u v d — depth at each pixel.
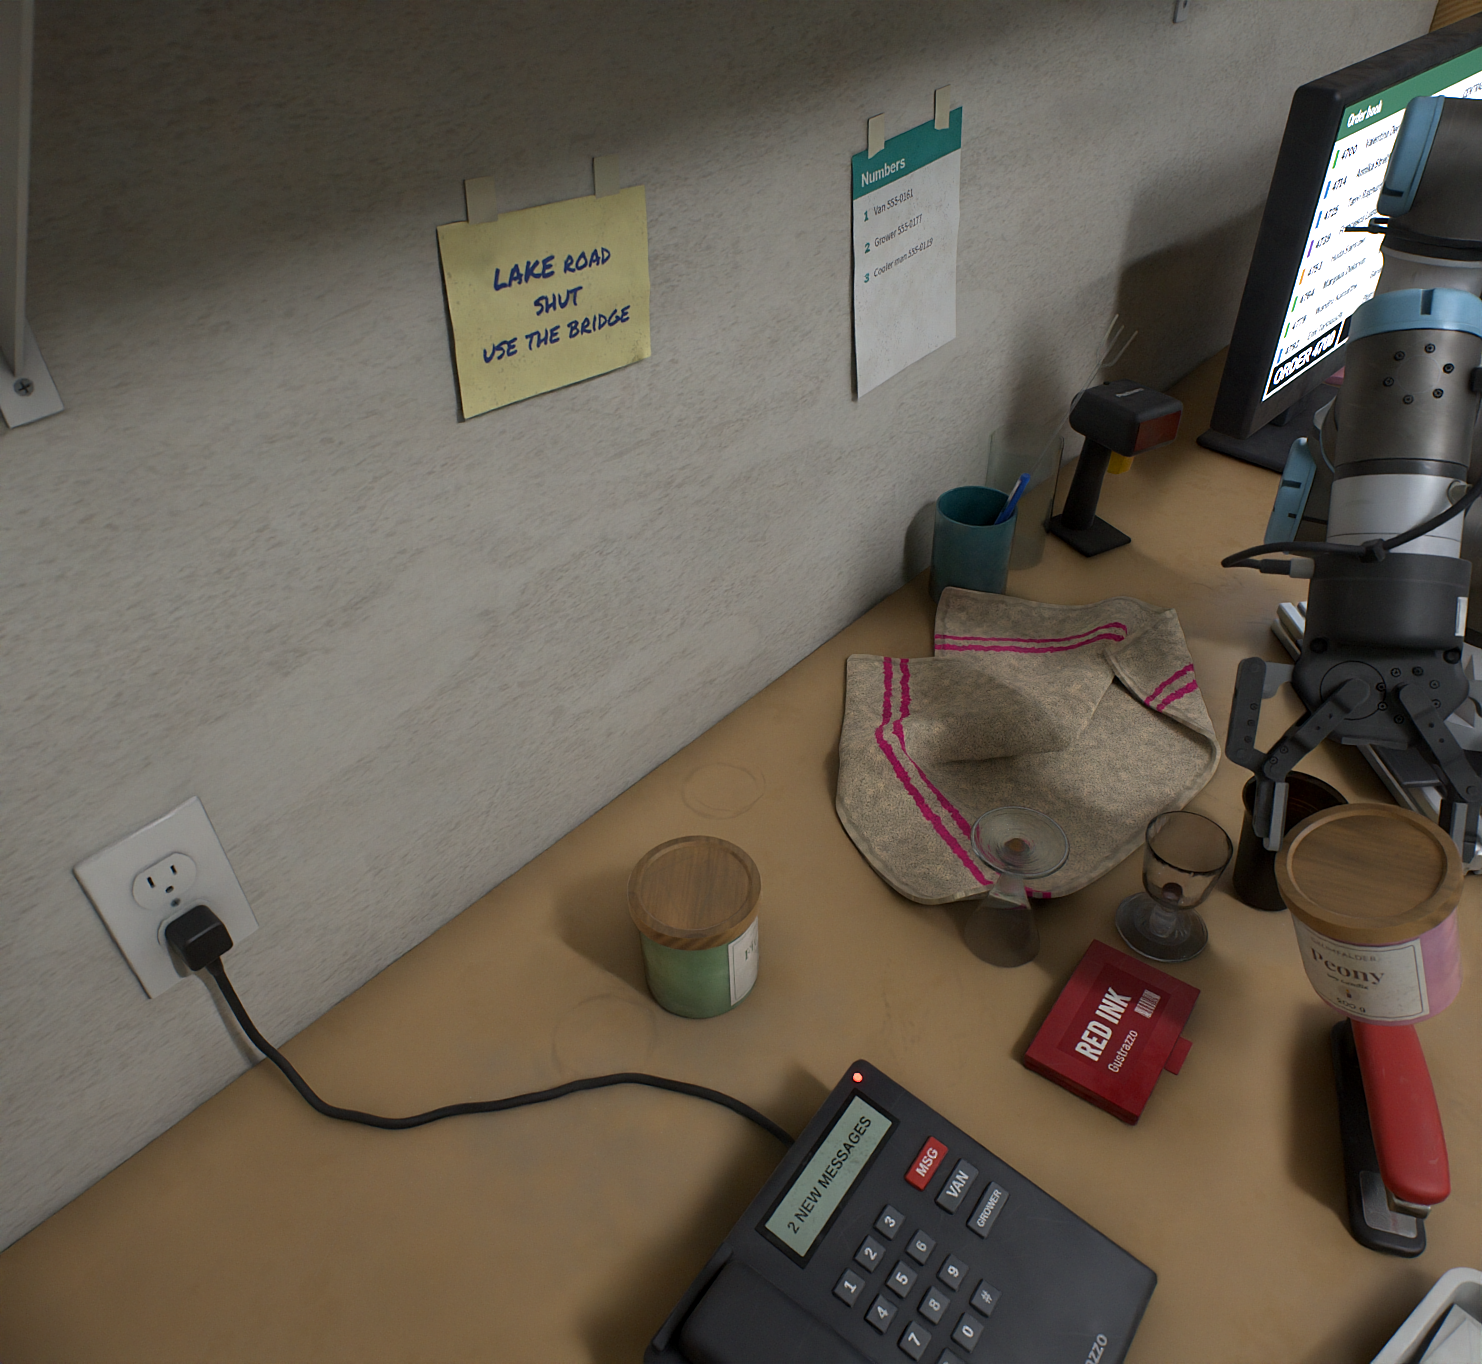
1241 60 1.238
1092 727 0.961
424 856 0.786
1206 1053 0.726
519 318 0.651
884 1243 0.592
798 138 0.769
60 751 0.558
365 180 0.554
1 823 0.551
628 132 0.661
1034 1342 0.568
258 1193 0.672
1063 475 1.302
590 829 0.893
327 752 0.684
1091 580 1.138
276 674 0.633
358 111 0.537
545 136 0.620
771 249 0.795
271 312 0.546
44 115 0.445
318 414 0.587
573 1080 0.724
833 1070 0.724
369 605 0.662
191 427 0.540
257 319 0.542
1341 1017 0.743
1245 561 0.631
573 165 0.641
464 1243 0.646
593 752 0.881
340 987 0.777
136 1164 0.688
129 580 0.548
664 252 0.720
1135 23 1.038
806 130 0.772
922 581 1.145
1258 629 1.068
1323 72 1.432
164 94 0.474
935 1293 0.575
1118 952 0.771
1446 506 0.580
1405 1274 0.618
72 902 0.597
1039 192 1.034
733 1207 0.658
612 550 0.800
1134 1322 0.581
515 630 0.761
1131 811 0.884
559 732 0.840
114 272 0.487
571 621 0.799
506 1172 0.678
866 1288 0.575
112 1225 0.660
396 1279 0.632
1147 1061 0.707
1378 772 0.909
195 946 0.632
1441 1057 0.719
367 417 0.609
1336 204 1.042
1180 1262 0.627
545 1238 0.647
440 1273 0.634
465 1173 0.678
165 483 0.542
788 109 0.750
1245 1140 0.680
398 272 0.588
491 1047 0.744
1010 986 0.769
